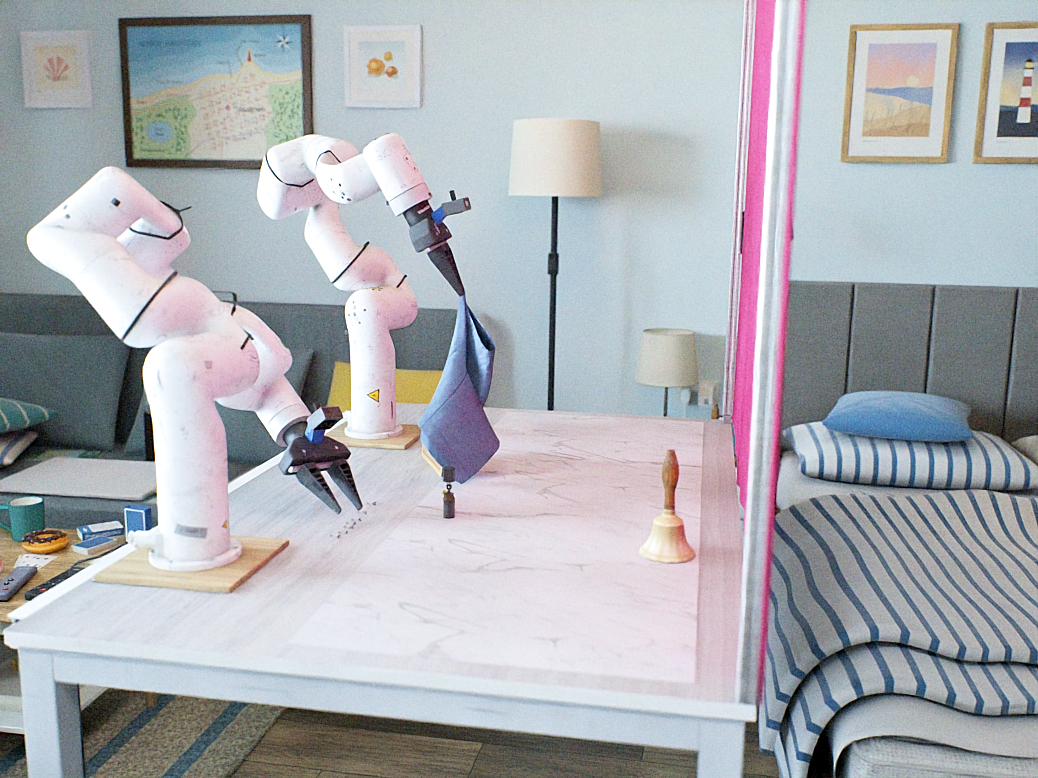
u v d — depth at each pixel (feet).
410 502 5.843
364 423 7.232
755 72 7.053
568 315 11.773
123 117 12.304
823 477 9.685
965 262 10.861
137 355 12.203
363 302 7.049
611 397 11.847
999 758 5.045
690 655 3.933
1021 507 7.793
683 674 3.775
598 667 3.821
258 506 5.726
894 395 10.141
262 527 5.369
